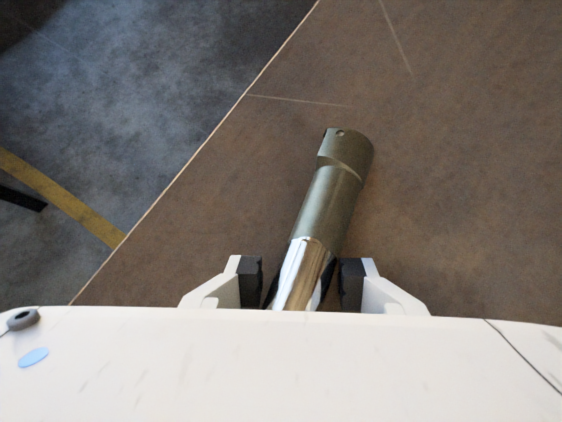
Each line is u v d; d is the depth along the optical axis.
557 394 0.075
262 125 0.192
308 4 1.284
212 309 0.100
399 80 0.191
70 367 0.081
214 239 0.171
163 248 0.173
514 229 0.156
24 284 1.019
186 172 0.187
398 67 0.195
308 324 0.091
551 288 0.146
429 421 0.067
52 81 1.290
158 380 0.076
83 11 1.396
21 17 1.399
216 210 0.177
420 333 0.087
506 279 0.149
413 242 0.159
